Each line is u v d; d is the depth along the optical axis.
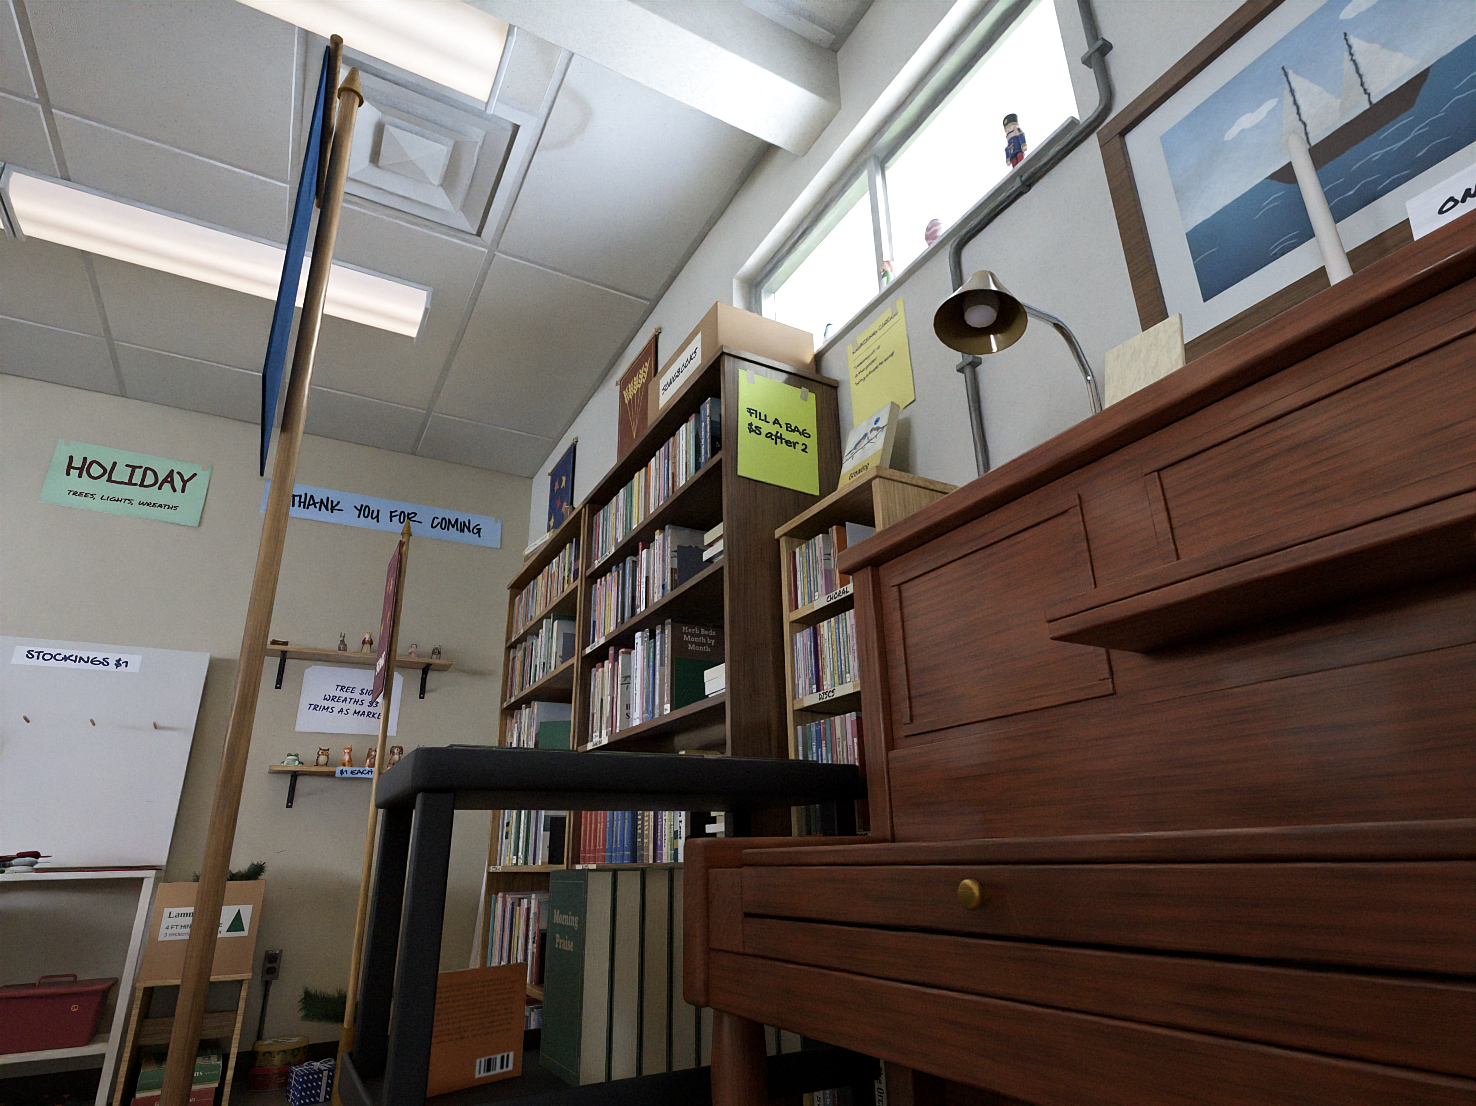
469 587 4.142
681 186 2.570
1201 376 0.675
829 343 1.937
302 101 2.263
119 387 3.574
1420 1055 0.310
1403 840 0.323
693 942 0.800
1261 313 1.022
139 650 3.315
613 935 1.005
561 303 3.095
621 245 2.810
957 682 0.908
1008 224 1.483
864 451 1.613
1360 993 0.329
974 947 0.506
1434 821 0.317
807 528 1.602
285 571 3.745
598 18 1.856
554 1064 1.005
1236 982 0.371
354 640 3.797
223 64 2.147
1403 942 0.318
